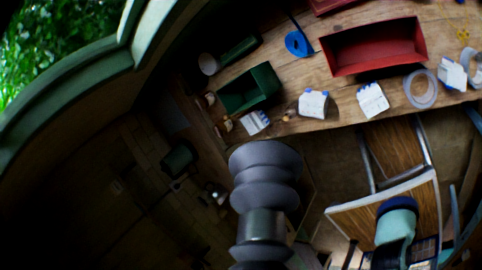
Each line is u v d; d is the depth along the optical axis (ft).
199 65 2.272
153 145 4.078
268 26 1.603
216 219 5.030
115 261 2.588
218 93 2.012
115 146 3.366
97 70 1.208
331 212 1.981
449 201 2.829
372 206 1.552
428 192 1.023
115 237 2.837
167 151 4.337
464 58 0.467
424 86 0.985
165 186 4.127
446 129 2.475
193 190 4.689
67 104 0.975
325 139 5.140
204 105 2.422
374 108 1.215
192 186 4.691
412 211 1.110
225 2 1.369
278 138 4.626
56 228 1.639
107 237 2.679
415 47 0.845
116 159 3.338
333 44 1.355
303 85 1.778
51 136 1.069
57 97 0.866
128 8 0.925
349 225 1.914
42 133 0.823
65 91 0.938
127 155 3.565
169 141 4.278
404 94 1.169
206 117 3.172
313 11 1.202
